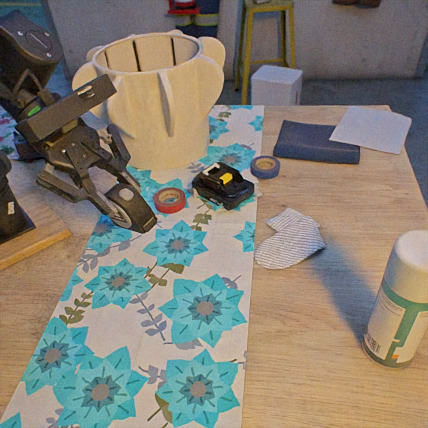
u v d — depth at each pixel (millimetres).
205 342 600
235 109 1103
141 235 771
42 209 816
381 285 498
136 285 684
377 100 2888
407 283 449
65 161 559
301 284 668
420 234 463
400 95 2919
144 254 735
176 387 554
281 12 2755
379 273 676
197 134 907
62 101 493
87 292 680
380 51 3003
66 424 528
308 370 562
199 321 626
